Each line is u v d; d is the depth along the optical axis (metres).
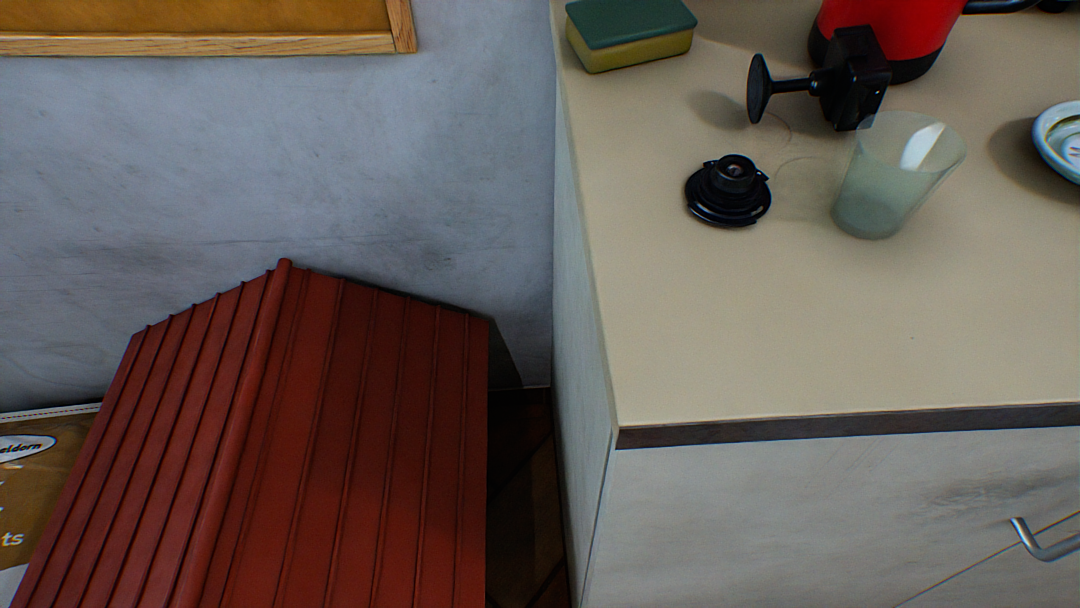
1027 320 0.415
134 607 0.713
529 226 0.954
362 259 0.984
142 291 1.008
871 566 0.739
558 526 1.229
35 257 0.936
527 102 0.783
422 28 0.702
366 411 0.884
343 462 0.830
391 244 0.963
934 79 0.563
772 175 0.497
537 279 1.055
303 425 0.831
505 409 1.376
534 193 0.902
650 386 0.387
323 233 0.934
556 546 1.207
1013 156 0.505
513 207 0.920
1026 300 0.424
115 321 1.061
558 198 0.802
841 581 0.788
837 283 0.434
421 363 0.970
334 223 0.920
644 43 0.567
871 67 0.476
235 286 1.013
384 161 0.838
